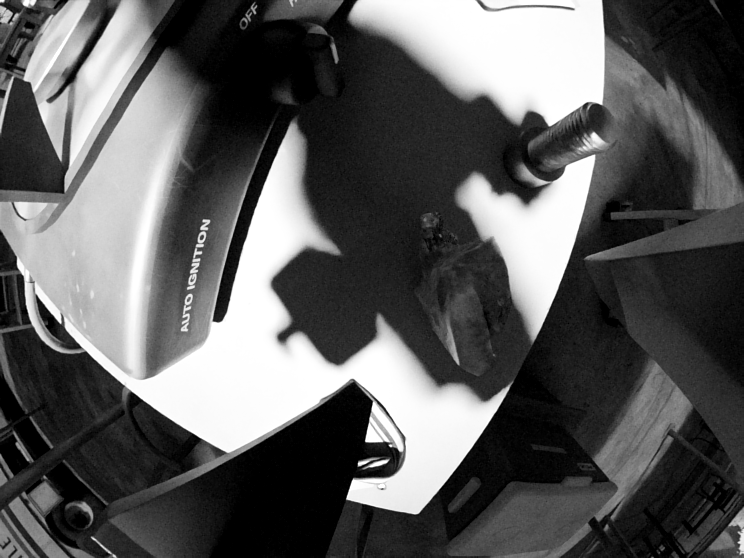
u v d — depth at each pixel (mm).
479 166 129
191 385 158
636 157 760
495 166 129
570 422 649
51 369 1148
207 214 93
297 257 141
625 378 915
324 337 147
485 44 116
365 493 165
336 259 140
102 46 53
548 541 378
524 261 135
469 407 150
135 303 72
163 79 58
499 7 102
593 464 453
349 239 138
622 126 744
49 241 70
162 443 1104
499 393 148
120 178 64
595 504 355
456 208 133
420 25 116
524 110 122
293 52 69
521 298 139
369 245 138
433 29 116
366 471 142
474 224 134
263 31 65
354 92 126
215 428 163
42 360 1153
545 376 927
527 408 644
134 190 64
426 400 150
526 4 99
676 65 591
